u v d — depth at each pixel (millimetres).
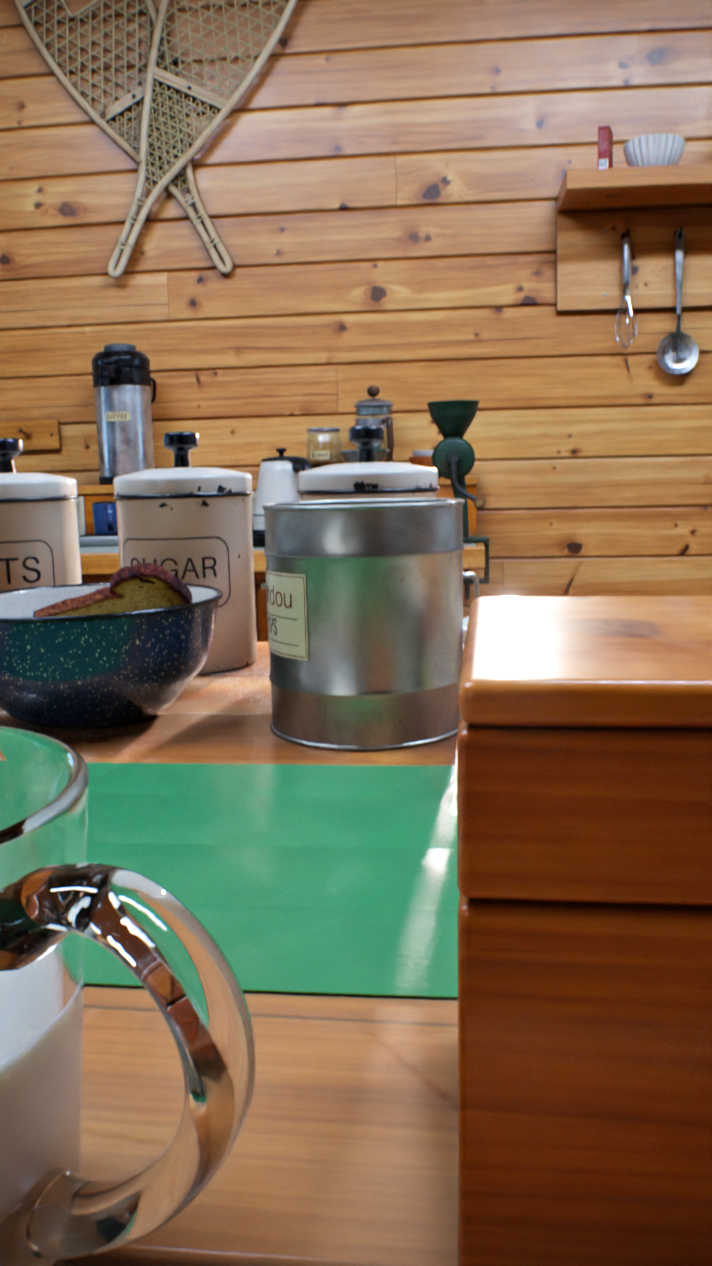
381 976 305
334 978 305
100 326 2593
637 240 2392
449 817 441
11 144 2533
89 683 577
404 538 543
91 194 2534
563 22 2341
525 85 2376
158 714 661
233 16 2420
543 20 2345
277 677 587
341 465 762
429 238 2463
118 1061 265
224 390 2585
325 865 392
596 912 156
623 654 170
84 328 2597
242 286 2533
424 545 550
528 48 2360
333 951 322
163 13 2391
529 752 152
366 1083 253
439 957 316
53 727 613
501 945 158
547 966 158
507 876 156
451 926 337
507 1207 166
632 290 2413
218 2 2377
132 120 2473
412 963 313
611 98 2360
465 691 153
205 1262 196
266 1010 289
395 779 502
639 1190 162
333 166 2458
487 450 2539
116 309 2578
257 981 304
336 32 2401
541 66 2364
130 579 586
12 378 2649
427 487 759
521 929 157
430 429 2545
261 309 2538
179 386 2596
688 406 2467
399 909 352
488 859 156
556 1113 162
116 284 2567
